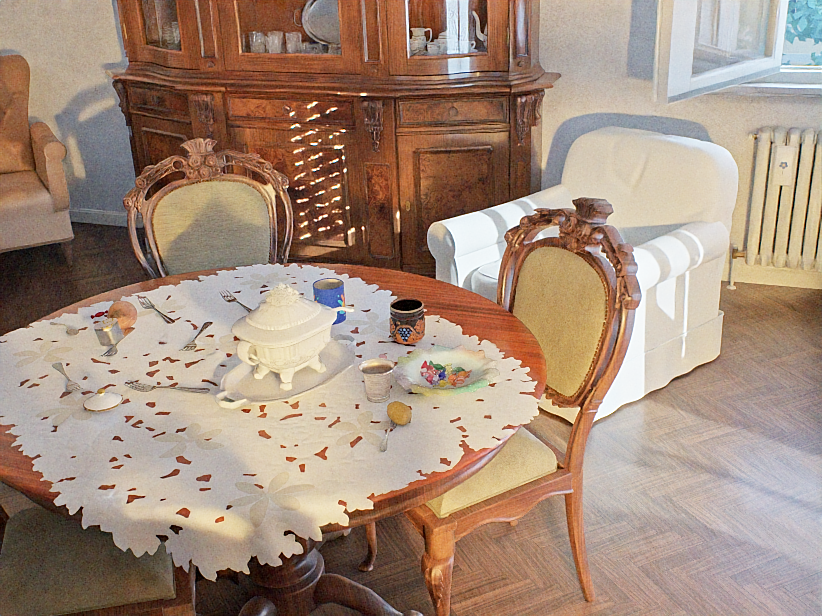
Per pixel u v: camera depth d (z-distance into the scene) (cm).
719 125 447.5
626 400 364.7
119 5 493.5
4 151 534.3
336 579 256.8
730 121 445.2
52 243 515.0
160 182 516.0
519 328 247.2
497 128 445.3
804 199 433.0
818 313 434.8
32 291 494.0
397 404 203.7
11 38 561.8
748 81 436.0
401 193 458.2
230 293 273.1
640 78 451.3
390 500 192.3
